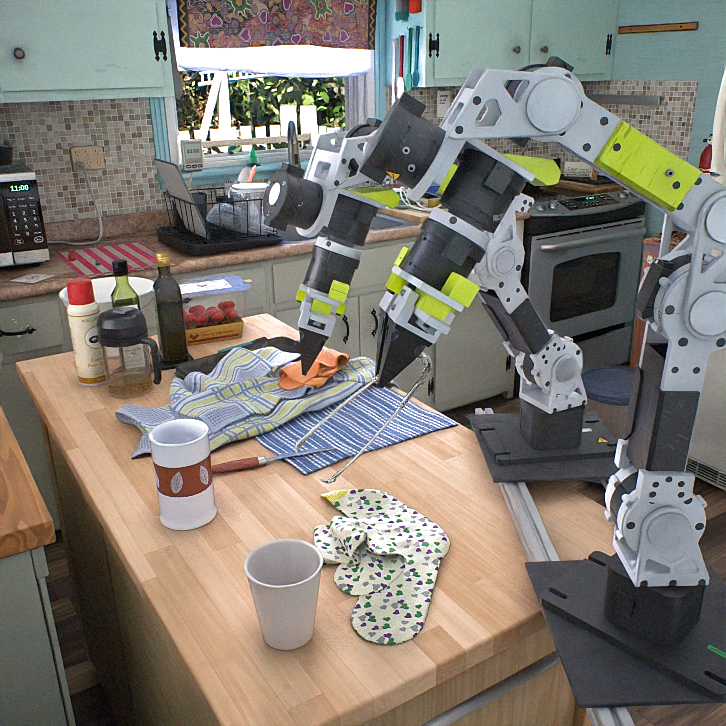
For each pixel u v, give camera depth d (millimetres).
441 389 3382
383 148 624
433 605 929
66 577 2430
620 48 3718
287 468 1251
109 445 1339
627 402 2763
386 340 670
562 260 3495
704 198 640
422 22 3145
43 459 2500
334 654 854
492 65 3361
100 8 2454
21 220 2408
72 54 2451
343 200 904
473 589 956
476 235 648
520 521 1045
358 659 846
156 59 2593
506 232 1021
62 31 2416
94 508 1182
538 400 1192
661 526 750
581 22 3561
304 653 857
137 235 2976
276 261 2755
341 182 873
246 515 1122
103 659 1711
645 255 2902
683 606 777
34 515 1077
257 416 1395
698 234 645
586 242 3445
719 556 2473
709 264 659
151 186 3029
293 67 3081
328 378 1543
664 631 785
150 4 2531
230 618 913
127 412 1389
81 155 2821
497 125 609
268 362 1547
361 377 1542
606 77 3770
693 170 626
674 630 784
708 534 2589
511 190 647
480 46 3295
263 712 779
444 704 991
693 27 3359
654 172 627
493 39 3321
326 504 1147
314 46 3105
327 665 839
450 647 861
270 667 838
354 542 983
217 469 1228
